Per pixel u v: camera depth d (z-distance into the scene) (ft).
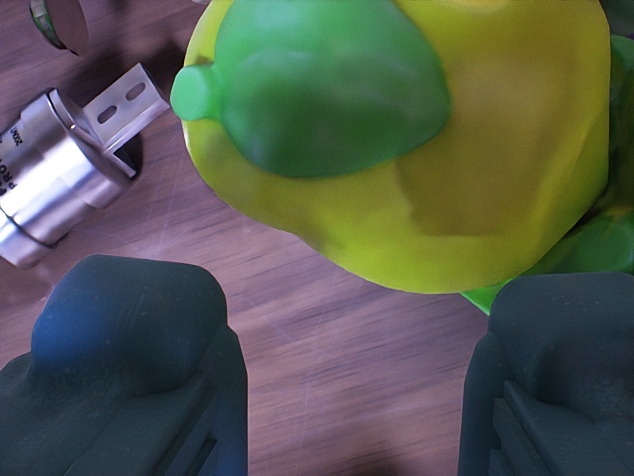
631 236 0.595
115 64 1.017
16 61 1.062
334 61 0.480
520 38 0.520
